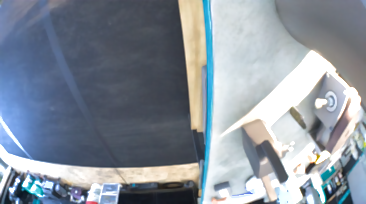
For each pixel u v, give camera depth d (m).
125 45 1.012
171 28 0.947
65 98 1.265
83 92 1.231
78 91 1.224
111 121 1.422
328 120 0.186
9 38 0.862
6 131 1.622
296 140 0.303
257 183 0.375
